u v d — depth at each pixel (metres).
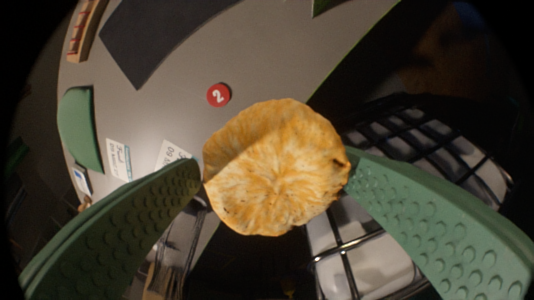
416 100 0.893
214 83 0.165
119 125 0.168
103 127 0.158
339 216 0.558
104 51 0.067
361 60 0.746
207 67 0.148
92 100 0.113
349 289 0.385
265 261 2.807
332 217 0.548
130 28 0.062
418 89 0.814
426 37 0.417
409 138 0.586
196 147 0.226
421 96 0.854
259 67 0.157
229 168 0.059
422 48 0.519
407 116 0.683
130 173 0.238
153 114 0.175
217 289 3.822
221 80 0.163
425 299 1.248
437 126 0.507
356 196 0.051
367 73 0.811
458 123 0.944
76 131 0.126
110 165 0.214
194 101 0.177
